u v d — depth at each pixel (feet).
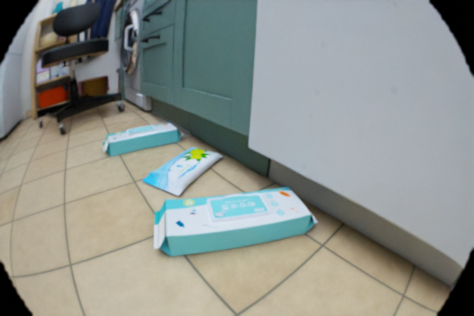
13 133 2.890
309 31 0.878
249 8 1.166
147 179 1.650
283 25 0.977
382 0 0.514
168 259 1.016
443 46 0.361
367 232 1.163
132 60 3.413
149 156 2.084
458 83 0.365
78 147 2.221
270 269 0.999
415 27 0.451
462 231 0.418
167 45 2.192
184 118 2.715
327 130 0.980
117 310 0.681
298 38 0.940
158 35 2.305
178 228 1.014
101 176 1.680
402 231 0.950
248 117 1.476
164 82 2.526
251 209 1.152
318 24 0.825
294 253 1.095
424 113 0.570
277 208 1.198
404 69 0.587
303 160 1.143
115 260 0.945
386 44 0.609
